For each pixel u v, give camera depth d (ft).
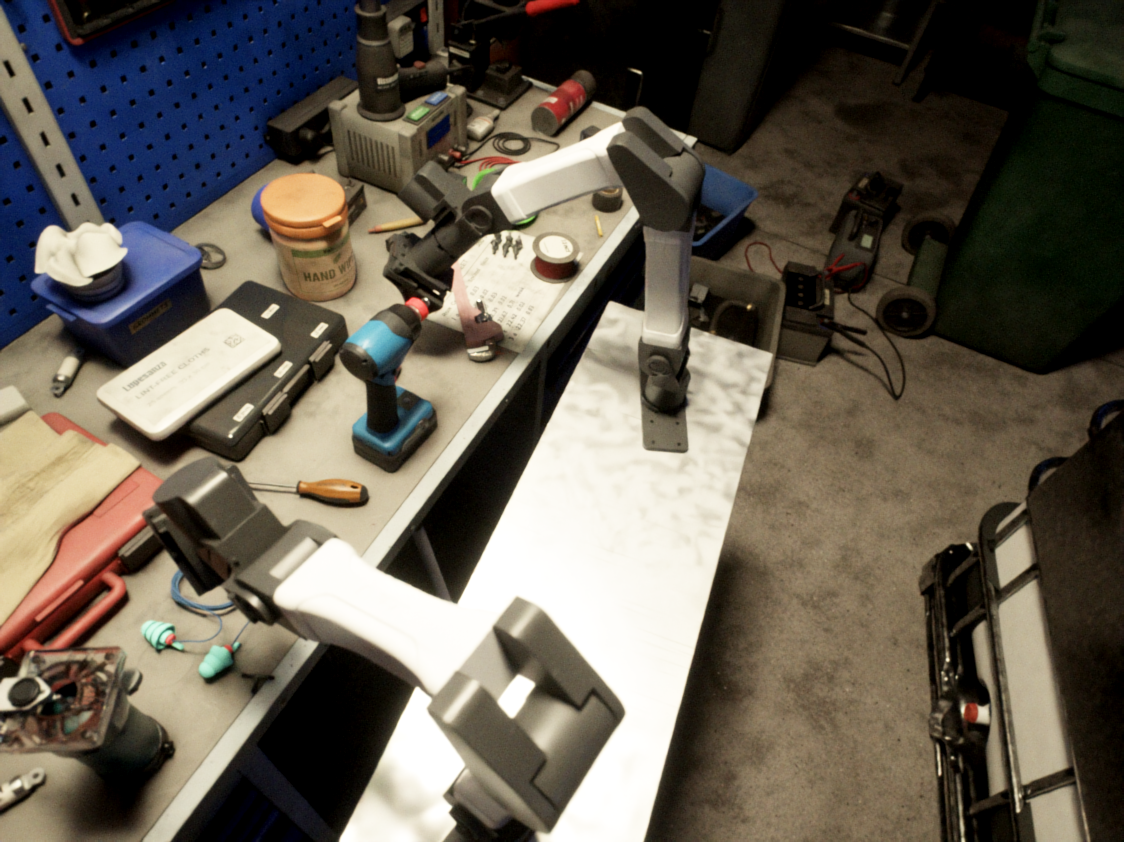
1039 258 7.707
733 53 9.796
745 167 10.822
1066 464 5.055
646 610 3.144
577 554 3.268
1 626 2.692
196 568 2.255
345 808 4.927
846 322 9.001
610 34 7.129
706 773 5.643
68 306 3.415
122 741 2.380
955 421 8.205
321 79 4.961
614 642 3.041
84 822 2.528
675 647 3.059
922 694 6.230
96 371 3.679
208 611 2.941
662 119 9.320
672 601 3.184
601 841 2.593
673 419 3.762
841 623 6.544
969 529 7.330
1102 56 6.289
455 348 4.056
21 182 3.435
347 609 1.673
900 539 7.162
